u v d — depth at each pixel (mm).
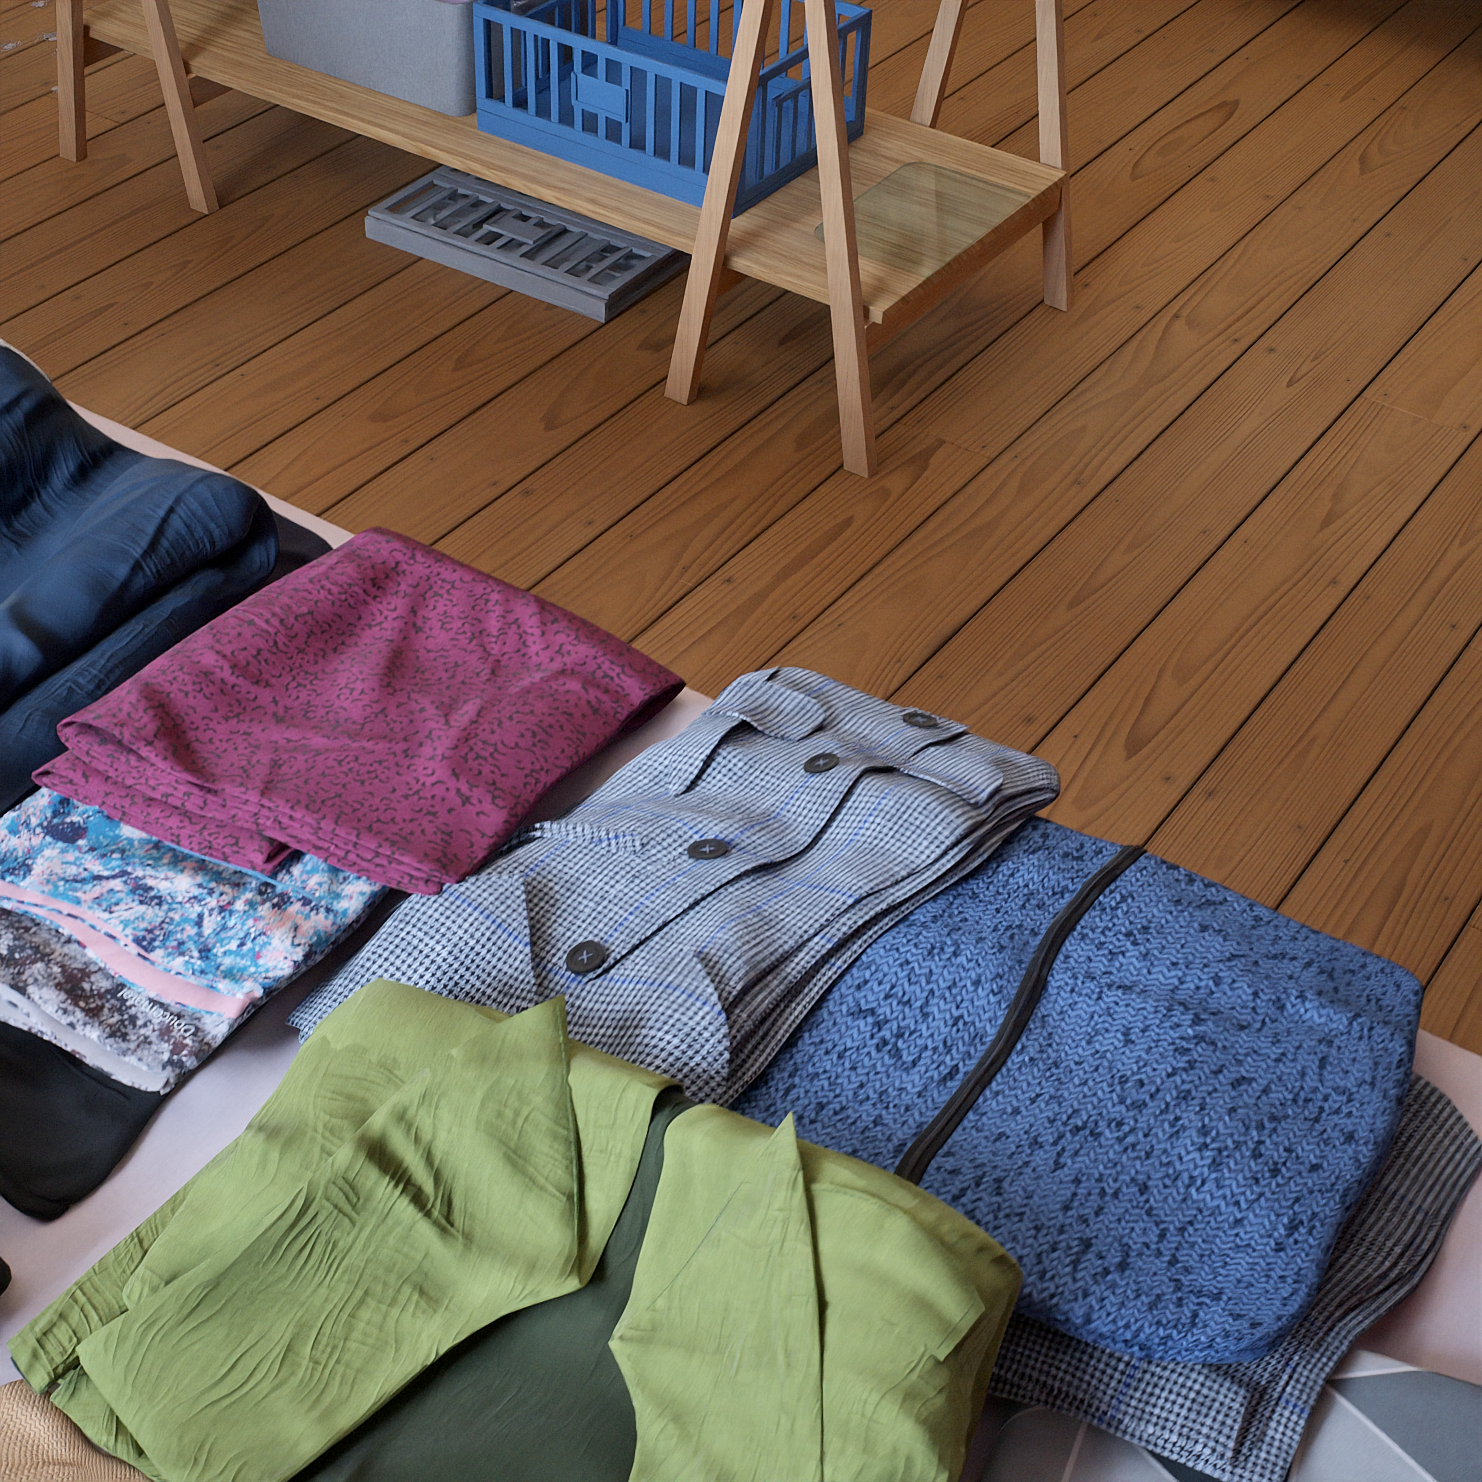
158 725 1268
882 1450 897
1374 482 2746
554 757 1295
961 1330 928
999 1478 976
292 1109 1047
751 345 2934
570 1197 1048
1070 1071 1112
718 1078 1087
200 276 3022
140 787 1243
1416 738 2379
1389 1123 1101
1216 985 1172
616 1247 1040
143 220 3136
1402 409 2876
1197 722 2386
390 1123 1046
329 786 1241
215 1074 1164
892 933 1192
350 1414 993
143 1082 1116
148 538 1384
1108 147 3417
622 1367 1012
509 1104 1054
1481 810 2296
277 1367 1009
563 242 3049
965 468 2735
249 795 1224
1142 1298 988
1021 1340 1007
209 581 1417
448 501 2643
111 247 3075
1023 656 2460
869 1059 1120
